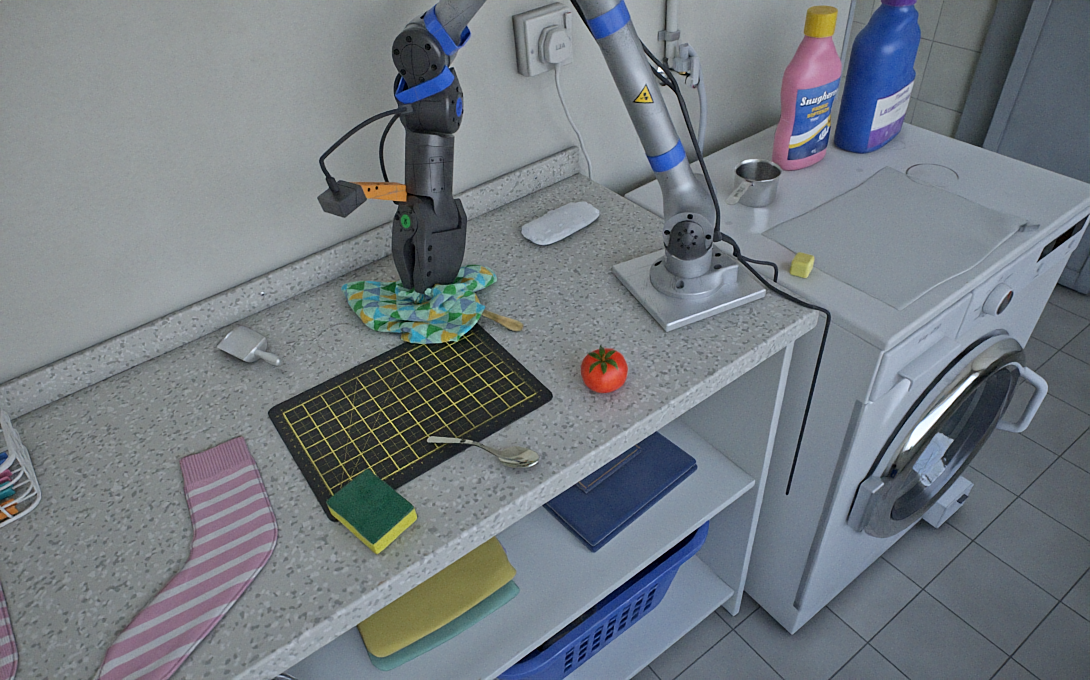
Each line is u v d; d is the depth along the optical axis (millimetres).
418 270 964
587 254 1103
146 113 850
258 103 920
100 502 812
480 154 1166
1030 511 1703
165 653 662
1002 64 2205
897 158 1308
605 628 1340
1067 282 2285
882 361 977
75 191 848
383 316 990
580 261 1090
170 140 881
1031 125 2164
